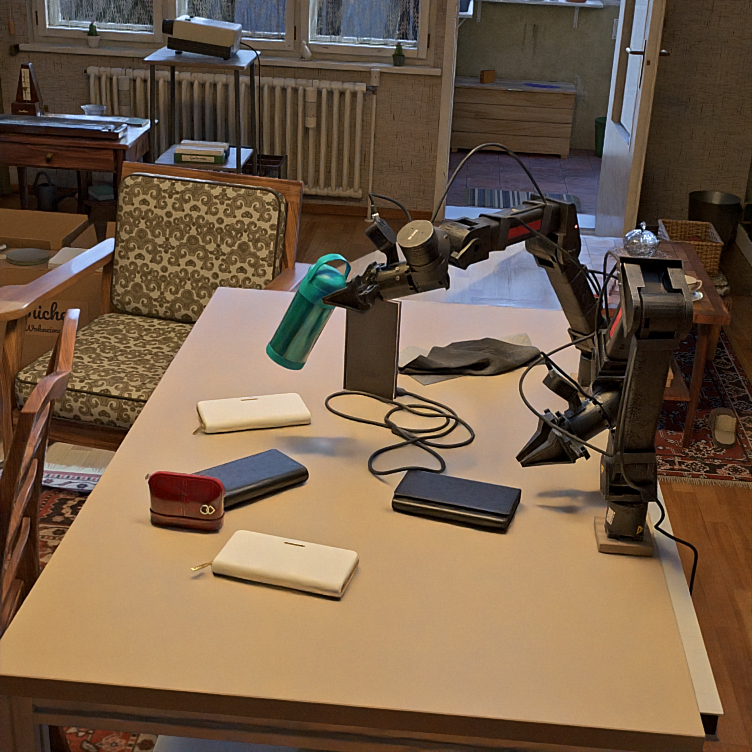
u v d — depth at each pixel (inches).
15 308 130.68
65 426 133.17
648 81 205.32
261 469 77.58
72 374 132.16
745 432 164.73
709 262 183.43
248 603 65.72
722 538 138.79
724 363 187.42
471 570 69.80
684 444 159.24
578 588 68.58
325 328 104.02
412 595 67.16
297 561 68.14
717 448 159.78
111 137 187.50
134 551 69.99
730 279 226.56
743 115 240.41
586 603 67.23
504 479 80.22
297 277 145.03
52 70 247.64
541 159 310.72
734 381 181.00
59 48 244.21
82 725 60.59
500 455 83.42
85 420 131.02
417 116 245.53
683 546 136.75
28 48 244.70
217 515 72.07
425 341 102.32
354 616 65.06
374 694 59.11
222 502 72.06
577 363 99.40
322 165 245.95
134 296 149.40
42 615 63.83
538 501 77.68
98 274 165.96
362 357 90.68
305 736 59.83
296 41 244.45
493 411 90.01
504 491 76.21
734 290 220.73
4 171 250.60
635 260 68.93
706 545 137.19
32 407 69.77
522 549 72.18
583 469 82.07
